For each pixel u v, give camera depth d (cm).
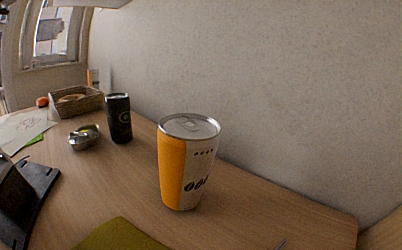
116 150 28.5
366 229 11.0
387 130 10.9
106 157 25.8
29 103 64.5
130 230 12.4
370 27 7.6
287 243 12.3
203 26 25.0
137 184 21.3
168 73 35.7
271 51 19.8
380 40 7.5
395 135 9.8
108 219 13.9
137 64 43.5
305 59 17.0
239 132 28.8
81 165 22.0
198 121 14.8
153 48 36.3
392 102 9.5
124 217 15.0
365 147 14.1
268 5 16.2
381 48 8.0
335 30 12.0
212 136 11.5
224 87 27.6
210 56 26.9
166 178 14.0
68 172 19.3
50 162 19.7
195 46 28.1
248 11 18.7
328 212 16.5
